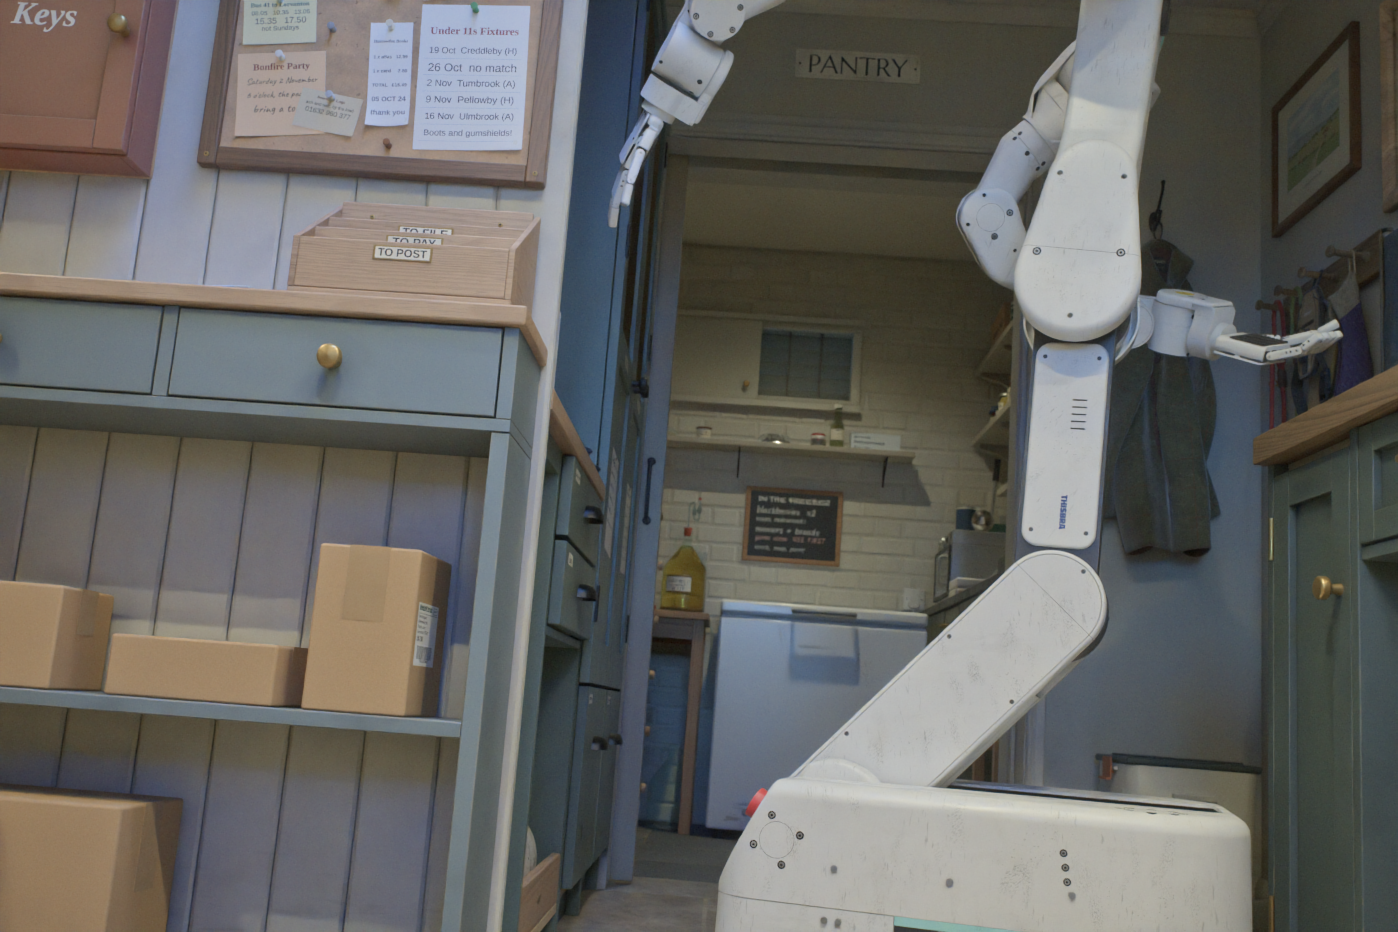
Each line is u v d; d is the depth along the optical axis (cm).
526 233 166.0
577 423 258.1
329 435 163.8
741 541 544.0
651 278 340.7
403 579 151.4
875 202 506.4
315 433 163.1
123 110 171.2
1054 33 359.4
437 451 169.2
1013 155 208.5
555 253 176.0
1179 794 297.3
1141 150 179.3
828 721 476.5
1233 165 351.6
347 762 165.2
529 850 214.7
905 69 358.4
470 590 168.5
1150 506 322.1
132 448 172.9
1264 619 328.5
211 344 155.8
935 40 360.0
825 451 535.2
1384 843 157.0
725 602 484.5
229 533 170.6
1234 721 326.8
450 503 170.6
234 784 165.1
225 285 159.1
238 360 155.4
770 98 358.3
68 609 154.9
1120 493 328.2
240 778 165.2
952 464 547.2
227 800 164.8
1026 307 170.8
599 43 271.8
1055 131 206.7
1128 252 167.9
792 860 152.0
